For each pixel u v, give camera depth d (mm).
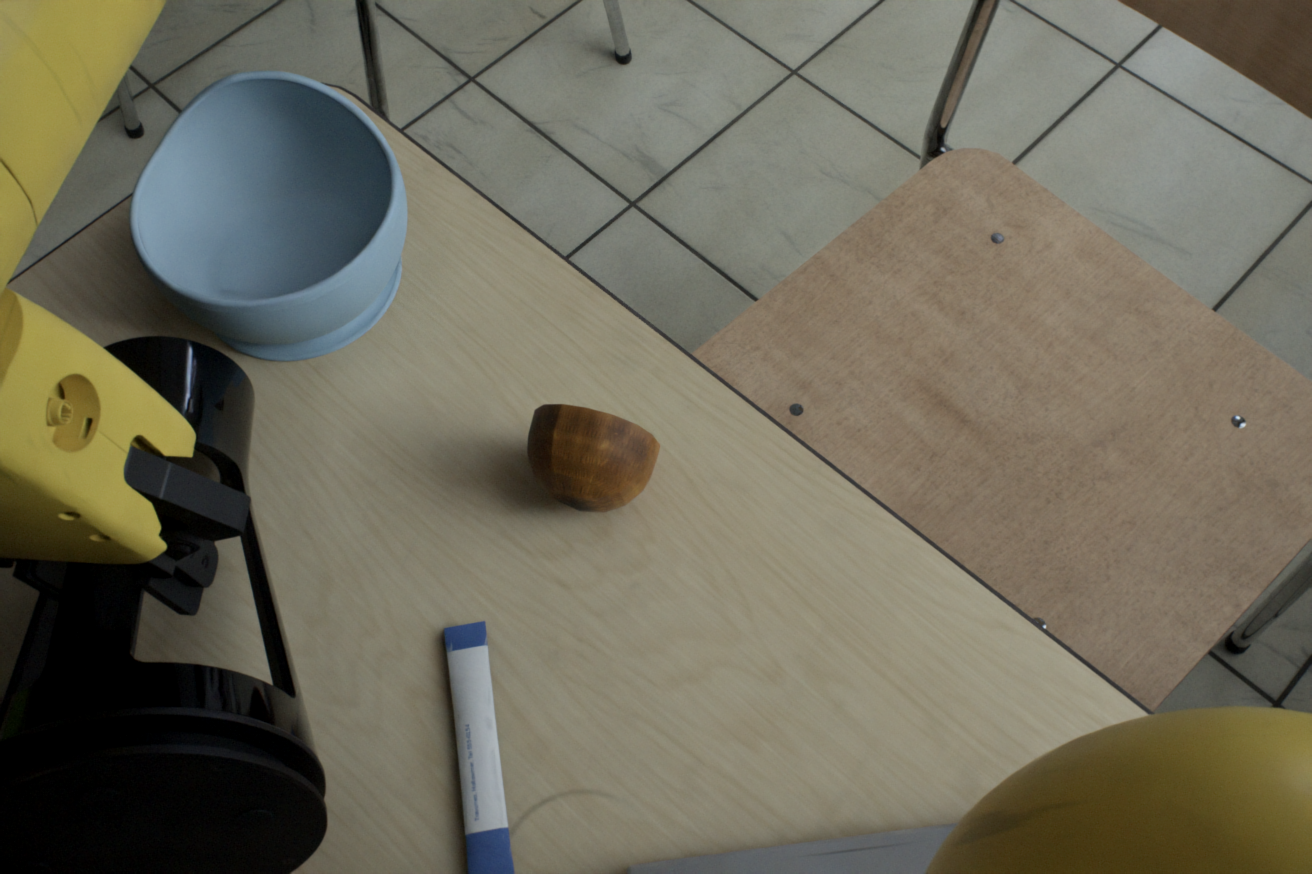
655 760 498
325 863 482
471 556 541
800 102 1642
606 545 542
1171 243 1523
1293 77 786
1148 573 842
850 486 553
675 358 587
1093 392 910
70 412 344
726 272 1515
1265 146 1592
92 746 394
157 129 1641
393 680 516
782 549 540
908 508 869
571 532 545
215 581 538
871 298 952
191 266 595
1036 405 906
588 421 508
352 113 574
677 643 521
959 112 1628
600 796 492
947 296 952
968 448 890
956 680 511
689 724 504
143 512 375
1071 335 934
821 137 1613
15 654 524
